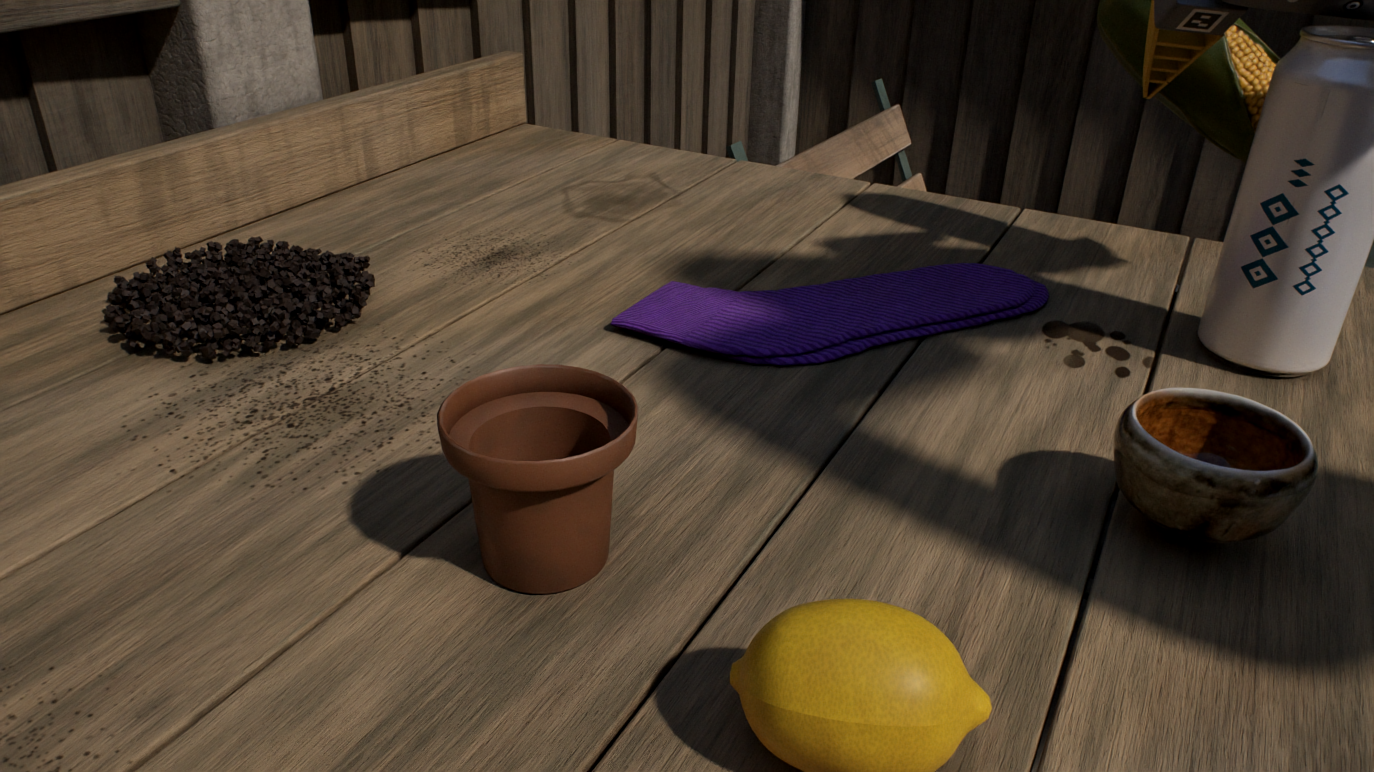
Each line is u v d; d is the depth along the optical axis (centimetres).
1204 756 32.5
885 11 151.6
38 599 37.8
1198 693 34.9
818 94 161.7
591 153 89.5
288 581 39.0
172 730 32.7
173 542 40.9
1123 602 38.9
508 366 54.6
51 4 60.3
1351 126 48.4
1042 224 76.0
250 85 72.3
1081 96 143.5
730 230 73.4
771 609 38.2
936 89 153.0
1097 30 139.1
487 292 63.0
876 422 50.3
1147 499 40.2
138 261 65.3
